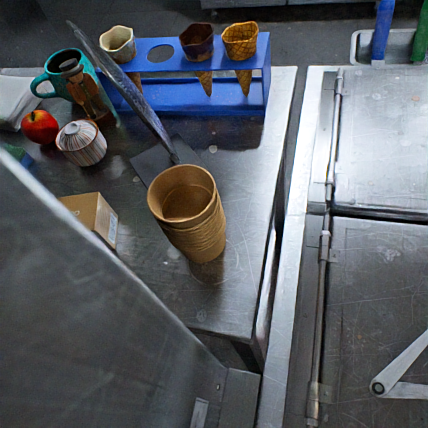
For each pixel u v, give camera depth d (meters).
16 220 0.102
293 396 0.407
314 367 0.411
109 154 0.696
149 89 0.770
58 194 0.665
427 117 0.569
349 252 0.477
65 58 0.771
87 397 0.148
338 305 0.445
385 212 0.511
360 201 0.514
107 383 0.163
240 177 0.611
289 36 2.200
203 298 0.511
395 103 0.595
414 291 0.438
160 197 0.478
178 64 0.631
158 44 0.673
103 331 0.154
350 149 0.563
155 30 2.496
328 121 0.608
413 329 0.416
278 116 0.669
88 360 0.146
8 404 0.106
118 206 0.625
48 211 0.114
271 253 1.273
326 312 0.444
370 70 0.645
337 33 2.135
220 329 0.485
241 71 0.635
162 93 0.756
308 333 0.439
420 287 0.439
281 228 1.238
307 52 2.094
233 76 0.750
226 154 0.644
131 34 0.653
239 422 0.430
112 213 0.593
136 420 0.198
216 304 0.503
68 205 0.548
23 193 0.103
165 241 0.571
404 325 0.420
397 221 0.520
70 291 0.129
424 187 0.507
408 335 0.414
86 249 0.136
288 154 1.735
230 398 0.445
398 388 0.386
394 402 0.383
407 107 0.587
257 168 0.615
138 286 0.183
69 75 0.640
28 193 0.105
